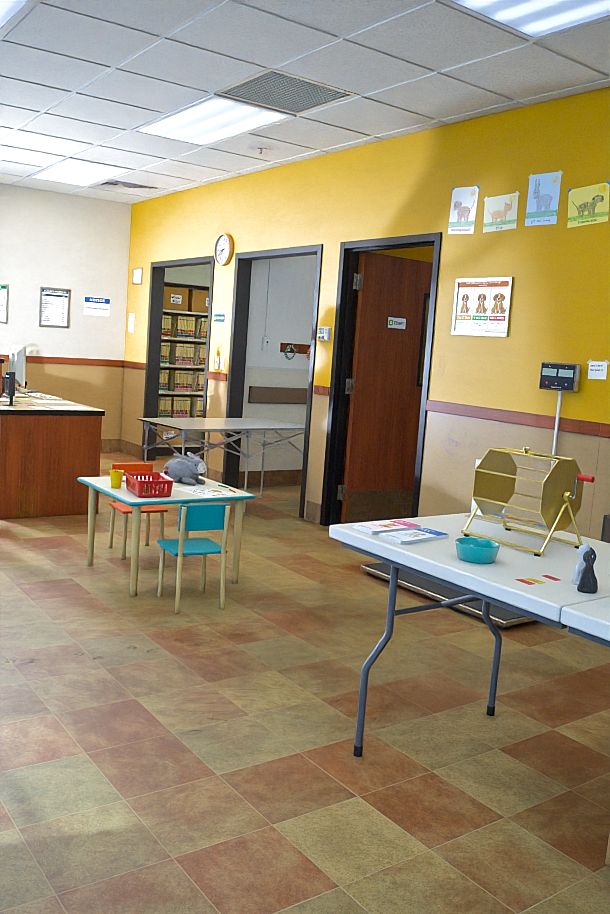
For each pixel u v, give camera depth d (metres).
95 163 6.802
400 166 5.358
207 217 7.484
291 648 3.566
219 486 4.598
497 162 4.687
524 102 4.450
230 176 7.038
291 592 4.387
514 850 2.171
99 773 2.420
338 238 5.910
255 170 6.722
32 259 8.333
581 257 4.241
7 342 8.310
